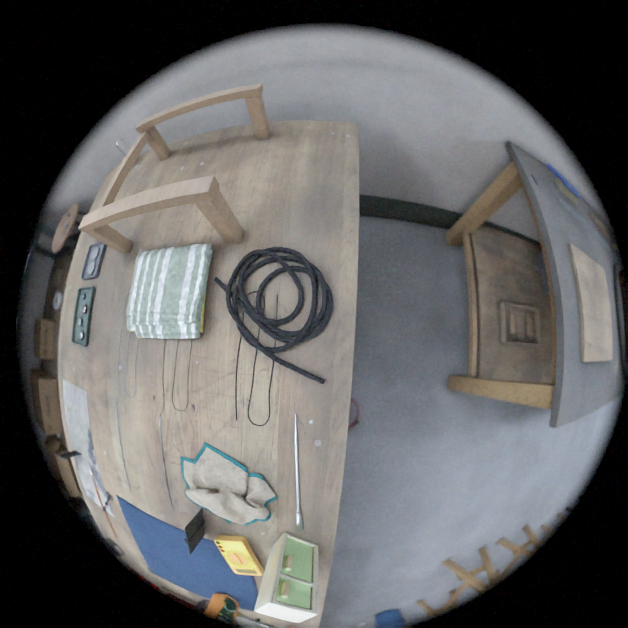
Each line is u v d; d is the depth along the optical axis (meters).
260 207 0.440
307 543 0.361
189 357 0.409
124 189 0.460
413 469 1.140
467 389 0.988
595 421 1.114
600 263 0.442
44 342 0.889
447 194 0.960
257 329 0.415
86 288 0.420
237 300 0.411
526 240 1.125
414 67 0.329
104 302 0.423
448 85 0.360
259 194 0.444
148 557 0.331
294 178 0.448
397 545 1.077
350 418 1.174
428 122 0.563
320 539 0.371
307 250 0.430
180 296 0.388
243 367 0.409
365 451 1.155
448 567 0.948
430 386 1.188
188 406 0.401
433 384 1.189
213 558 0.355
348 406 0.402
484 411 1.169
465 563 1.019
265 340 0.413
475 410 1.171
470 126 0.510
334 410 0.401
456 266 1.256
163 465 0.386
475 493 1.109
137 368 0.408
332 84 0.462
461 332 1.217
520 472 1.112
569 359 0.406
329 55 0.334
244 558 0.338
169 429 0.395
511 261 1.056
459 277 1.249
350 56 0.332
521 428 1.150
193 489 0.358
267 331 0.405
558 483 1.066
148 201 0.264
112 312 0.420
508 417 1.161
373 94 0.489
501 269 1.050
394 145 0.724
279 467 0.390
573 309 0.420
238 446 0.394
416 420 1.170
